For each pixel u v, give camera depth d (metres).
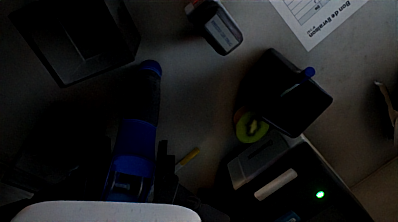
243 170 0.384
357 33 0.351
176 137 0.396
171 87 0.353
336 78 0.383
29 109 0.340
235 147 0.423
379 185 0.484
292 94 0.358
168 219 0.138
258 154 0.384
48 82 0.326
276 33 0.335
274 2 0.315
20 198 0.397
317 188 0.313
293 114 0.338
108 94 0.345
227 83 0.362
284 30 0.335
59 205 0.137
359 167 0.491
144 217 0.136
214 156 0.426
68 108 0.347
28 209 0.133
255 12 0.318
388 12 0.342
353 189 0.515
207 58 0.340
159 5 0.299
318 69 0.371
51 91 0.332
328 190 0.319
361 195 0.497
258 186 0.349
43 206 0.135
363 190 0.500
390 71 0.390
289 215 0.323
